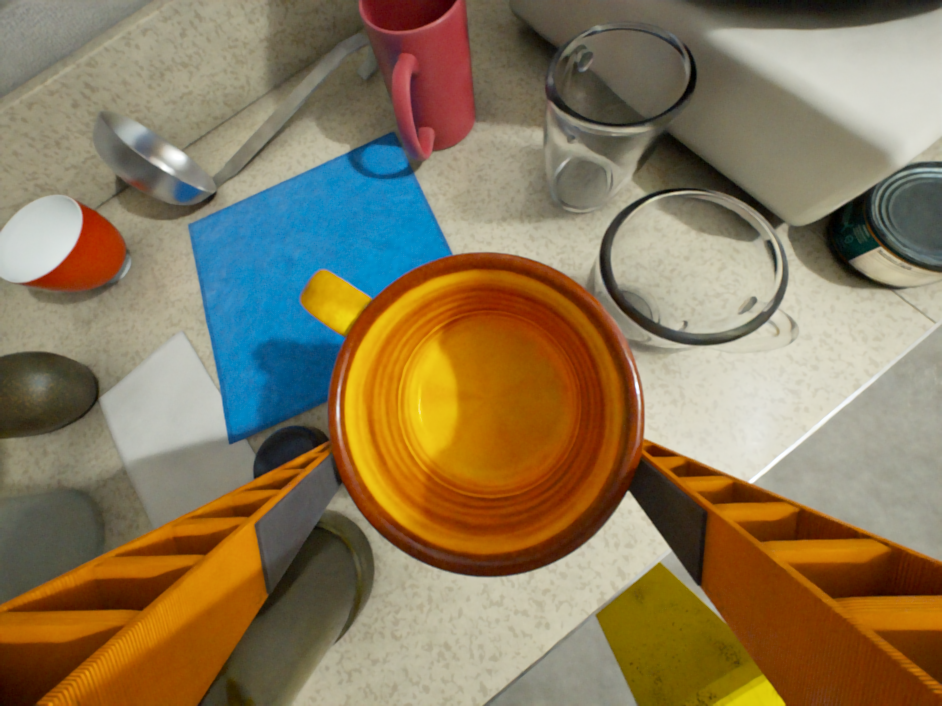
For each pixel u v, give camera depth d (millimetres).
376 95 333
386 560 222
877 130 170
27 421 234
